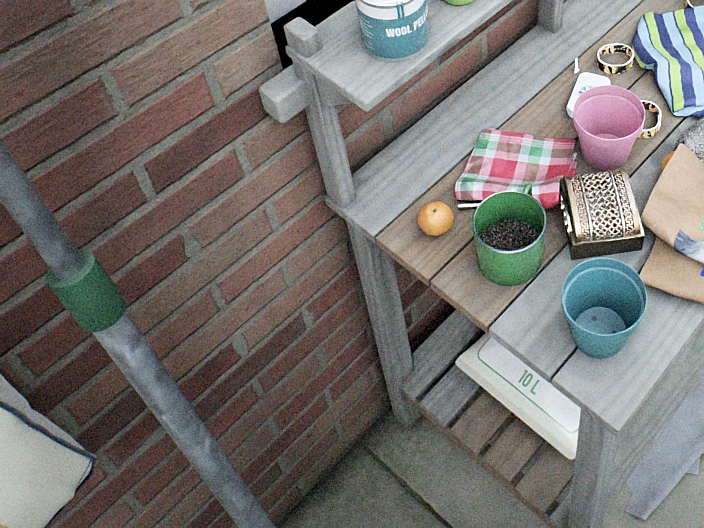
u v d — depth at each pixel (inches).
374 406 74.78
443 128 57.39
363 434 75.65
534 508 64.46
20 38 33.48
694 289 48.78
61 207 38.73
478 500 72.49
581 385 45.85
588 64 62.10
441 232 50.87
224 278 50.28
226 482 40.46
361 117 53.65
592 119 56.58
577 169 55.62
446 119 57.93
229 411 57.16
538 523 71.50
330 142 48.44
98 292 31.75
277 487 67.49
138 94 39.22
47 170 37.25
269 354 57.81
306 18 48.89
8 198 28.49
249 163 47.37
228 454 59.54
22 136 35.53
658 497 72.98
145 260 44.48
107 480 50.34
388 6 41.20
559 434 66.01
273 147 48.35
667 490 73.42
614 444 51.50
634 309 46.85
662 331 48.20
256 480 64.33
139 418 50.04
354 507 71.64
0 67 33.38
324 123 47.25
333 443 71.76
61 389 43.98
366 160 56.29
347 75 43.03
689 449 75.77
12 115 34.73
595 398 45.41
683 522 72.11
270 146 48.11
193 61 40.89
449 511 71.79
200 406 54.29
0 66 33.37
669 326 48.43
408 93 56.56
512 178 54.40
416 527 70.84
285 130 48.49
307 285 57.59
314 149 51.39
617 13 65.96
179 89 41.00
